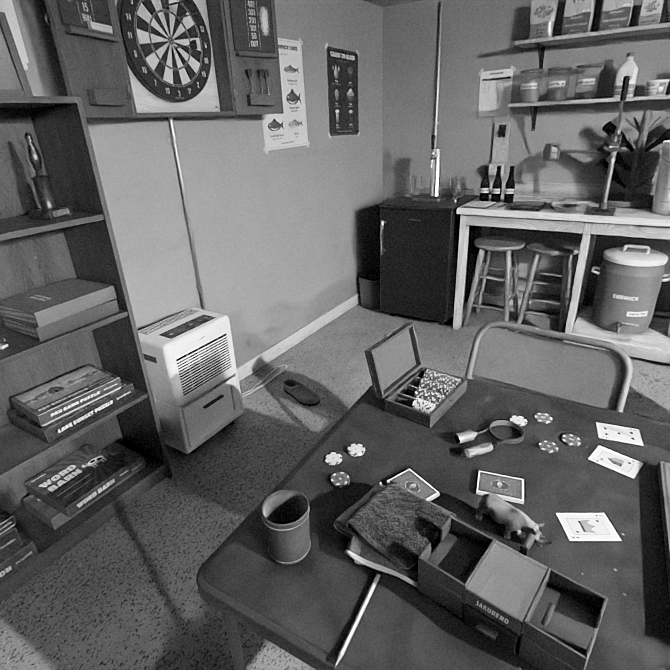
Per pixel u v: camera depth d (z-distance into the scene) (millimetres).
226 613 749
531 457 1011
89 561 1663
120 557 1673
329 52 2936
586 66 2697
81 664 1340
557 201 2916
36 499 1765
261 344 2921
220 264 2494
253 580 767
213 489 1967
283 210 2853
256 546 829
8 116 1521
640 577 741
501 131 3208
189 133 2168
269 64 2266
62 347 1819
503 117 3211
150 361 1979
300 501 811
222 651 1357
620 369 1295
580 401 1353
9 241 1593
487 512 839
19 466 1486
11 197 1573
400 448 1058
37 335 1496
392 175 3800
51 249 1714
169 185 2130
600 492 909
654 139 2595
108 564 1648
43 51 1599
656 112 2767
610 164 2583
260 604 728
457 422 1138
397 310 3468
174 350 1925
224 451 2194
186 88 2022
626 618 682
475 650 651
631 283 2722
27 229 1374
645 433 1068
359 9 3123
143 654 1359
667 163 2423
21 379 1712
